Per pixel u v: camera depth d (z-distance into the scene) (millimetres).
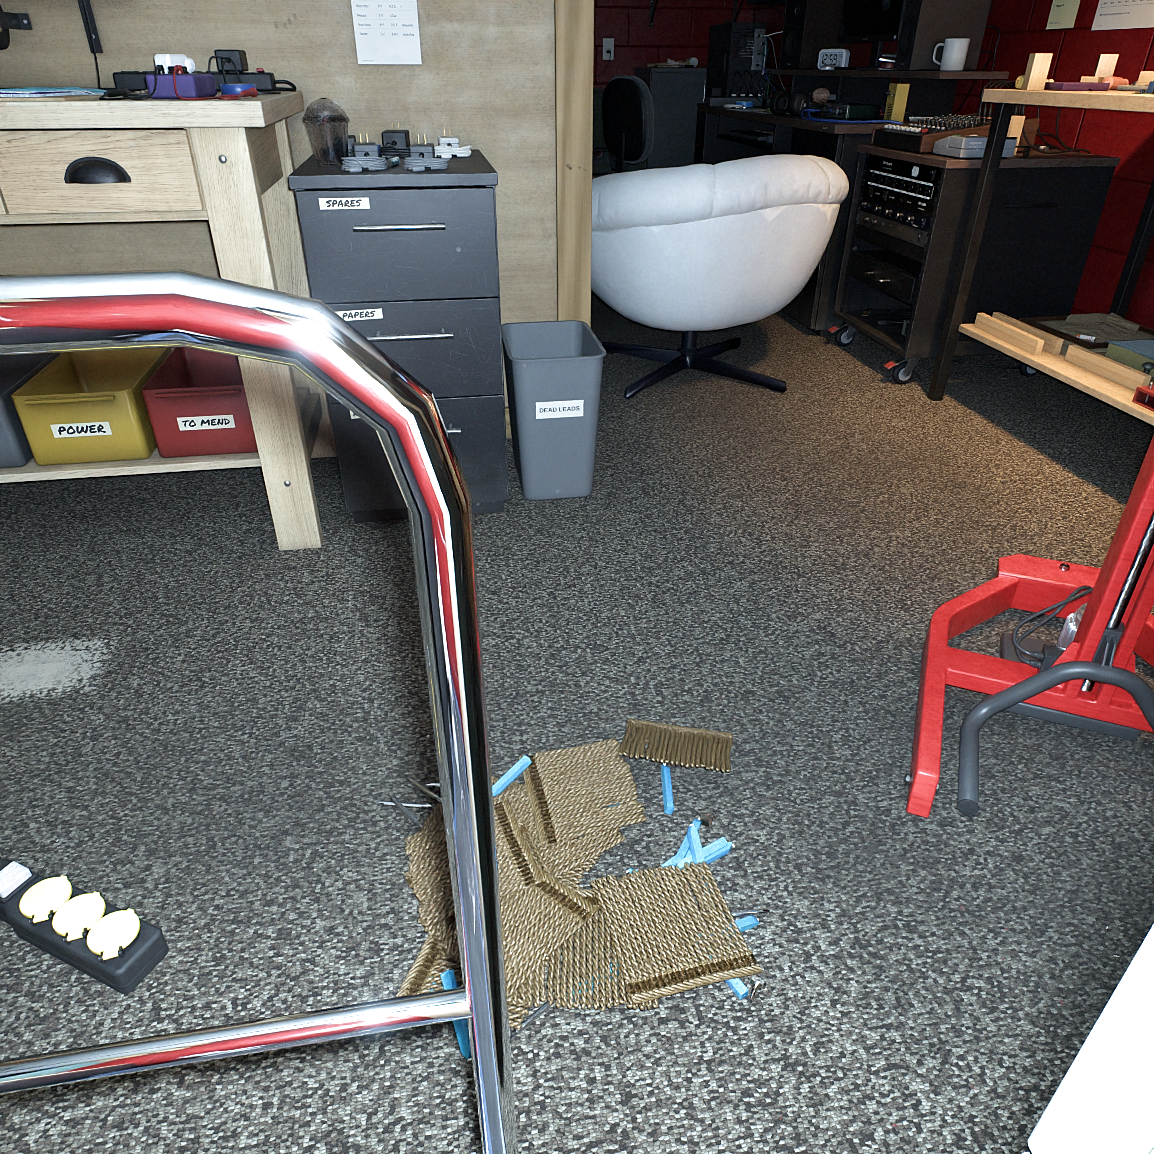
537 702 1383
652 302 2443
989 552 1815
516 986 902
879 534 1884
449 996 446
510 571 1741
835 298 3099
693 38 5251
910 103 3112
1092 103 1876
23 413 1647
